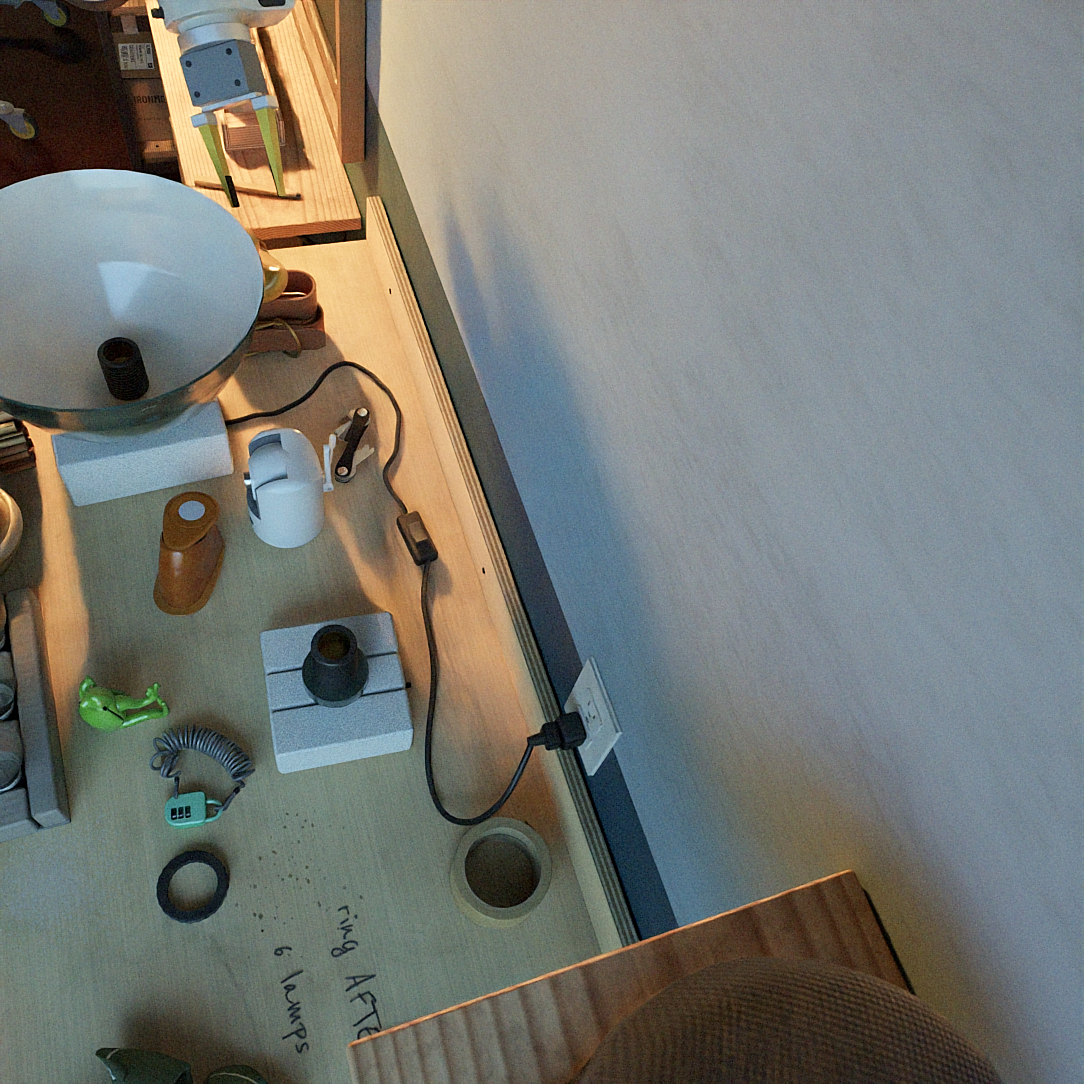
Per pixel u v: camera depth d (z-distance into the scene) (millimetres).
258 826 886
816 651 475
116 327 1033
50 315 996
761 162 439
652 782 727
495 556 989
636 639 700
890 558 407
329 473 993
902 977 456
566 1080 410
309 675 887
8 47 2708
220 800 892
